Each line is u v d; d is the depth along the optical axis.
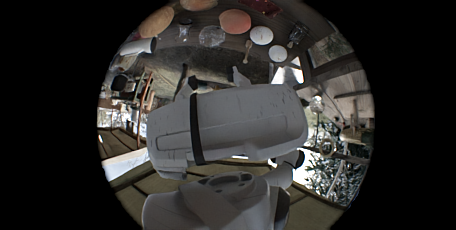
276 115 0.076
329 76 0.128
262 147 0.059
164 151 0.067
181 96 0.091
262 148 0.058
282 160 0.399
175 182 1.021
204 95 0.081
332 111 0.294
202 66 1.350
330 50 0.213
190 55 1.005
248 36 0.181
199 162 0.052
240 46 0.234
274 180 0.258
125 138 1.248
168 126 0.073
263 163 2.595
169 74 1.566
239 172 0.097
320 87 0.192
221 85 1.529
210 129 0.075
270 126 0.075
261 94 0.080
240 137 0.073
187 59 1.103
